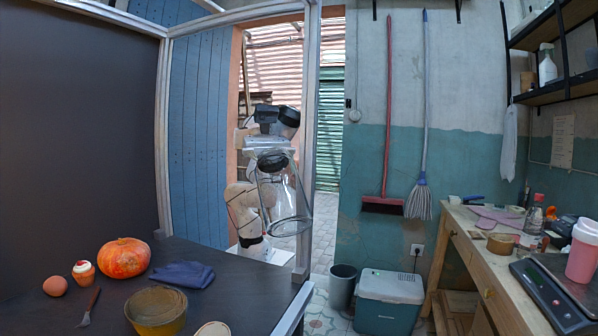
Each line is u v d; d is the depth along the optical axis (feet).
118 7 3.651
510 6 3.619
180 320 1.483
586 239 1.041
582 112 2.231
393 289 4.062
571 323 0.819
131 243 2.132
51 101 1.592
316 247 8.275
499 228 2.794
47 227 1.610
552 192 2.995
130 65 2.419
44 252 1.550
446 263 4.756
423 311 4.514
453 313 3.486
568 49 2.356
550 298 1.111
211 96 5.486
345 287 4.843
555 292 1.127
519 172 4.046
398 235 5.070
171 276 2.118
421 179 4.622
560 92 2.316
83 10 1.611
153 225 2.993
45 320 1.108
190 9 4.389
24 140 1.375
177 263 2.425
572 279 1.110
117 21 2.031
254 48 17.244
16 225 1.298
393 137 4.900
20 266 1.284
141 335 1.339
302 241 2.423
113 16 1.939
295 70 16.407
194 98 4.987
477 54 4.085
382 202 4.913
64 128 1.767
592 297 0.866
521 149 3.987
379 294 3.976
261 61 17.170
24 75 1.277
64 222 1.797
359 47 4.897
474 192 4.436
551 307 1.037
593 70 1.447
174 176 4.681
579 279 1.056
